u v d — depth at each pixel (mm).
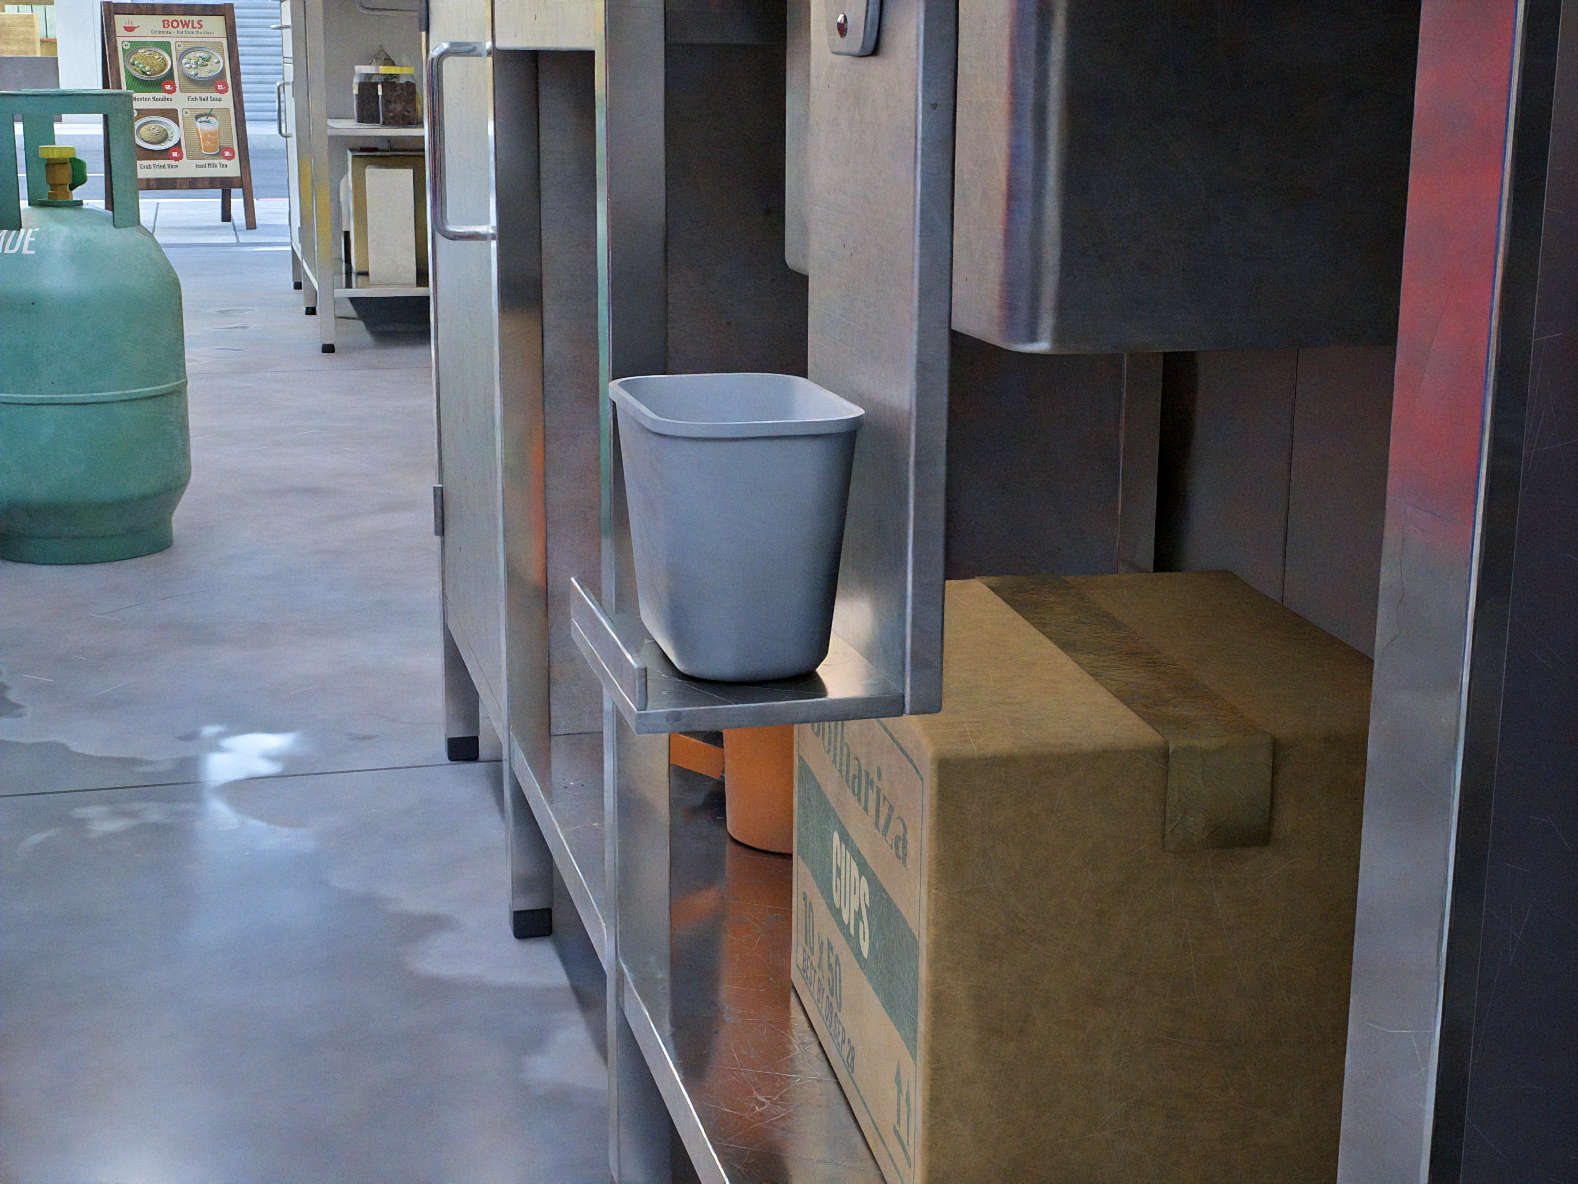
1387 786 436
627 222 1228
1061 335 843
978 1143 1007
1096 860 984
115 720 2394
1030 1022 996
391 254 5333
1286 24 837
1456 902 417
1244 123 842
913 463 679
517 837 1791
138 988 1715
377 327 5756
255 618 2825
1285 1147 1037
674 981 1315
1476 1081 326
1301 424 1688
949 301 670
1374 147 858
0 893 1904
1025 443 1829
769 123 1714
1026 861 978
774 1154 1110
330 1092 1547
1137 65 826
